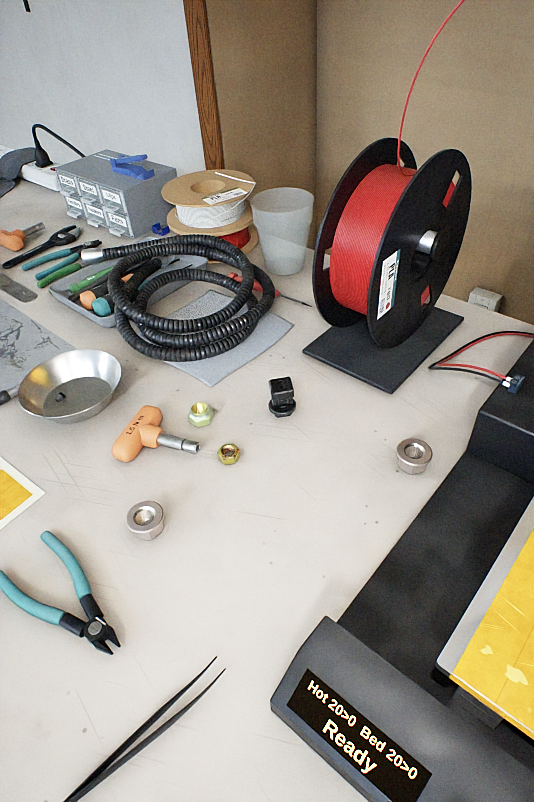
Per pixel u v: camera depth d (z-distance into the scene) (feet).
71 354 1.924
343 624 1.187
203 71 3.440
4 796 1.003
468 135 3.673
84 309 2.170
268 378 1.885
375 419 1.702
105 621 1.221
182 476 1.575
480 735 0.904
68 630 1.229
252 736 1.059
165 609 1.270
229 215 2.473
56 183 3.345
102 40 3.972
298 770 1.011
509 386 1.455
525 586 1.090
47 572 1.362
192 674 1.155
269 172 4.257
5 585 1.308
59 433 1.741
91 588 1.322
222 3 3.254
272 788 0.992
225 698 1.115
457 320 2.028
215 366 1.944
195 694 1.124
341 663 1.008
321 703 0.985
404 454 1.511
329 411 1.742
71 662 1.189
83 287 2.399
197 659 1.179
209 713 1.095
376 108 4.014
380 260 1.469
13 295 2.426
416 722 0.926
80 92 4.527
